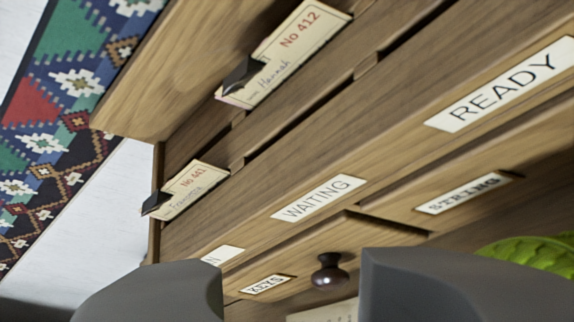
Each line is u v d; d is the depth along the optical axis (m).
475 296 0.103
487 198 0.427
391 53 0.381
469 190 0.417
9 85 0.622
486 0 0.329
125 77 0.563
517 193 0.420
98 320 0.110
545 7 0.301
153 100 0.590
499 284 0.107
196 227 0.561
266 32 0.503
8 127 0.689
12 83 0.619
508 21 0.316
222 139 0.545
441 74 0.345
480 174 0.400
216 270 0.137
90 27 0.542
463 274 0.114
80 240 0.963
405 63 0.369
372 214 0.469
